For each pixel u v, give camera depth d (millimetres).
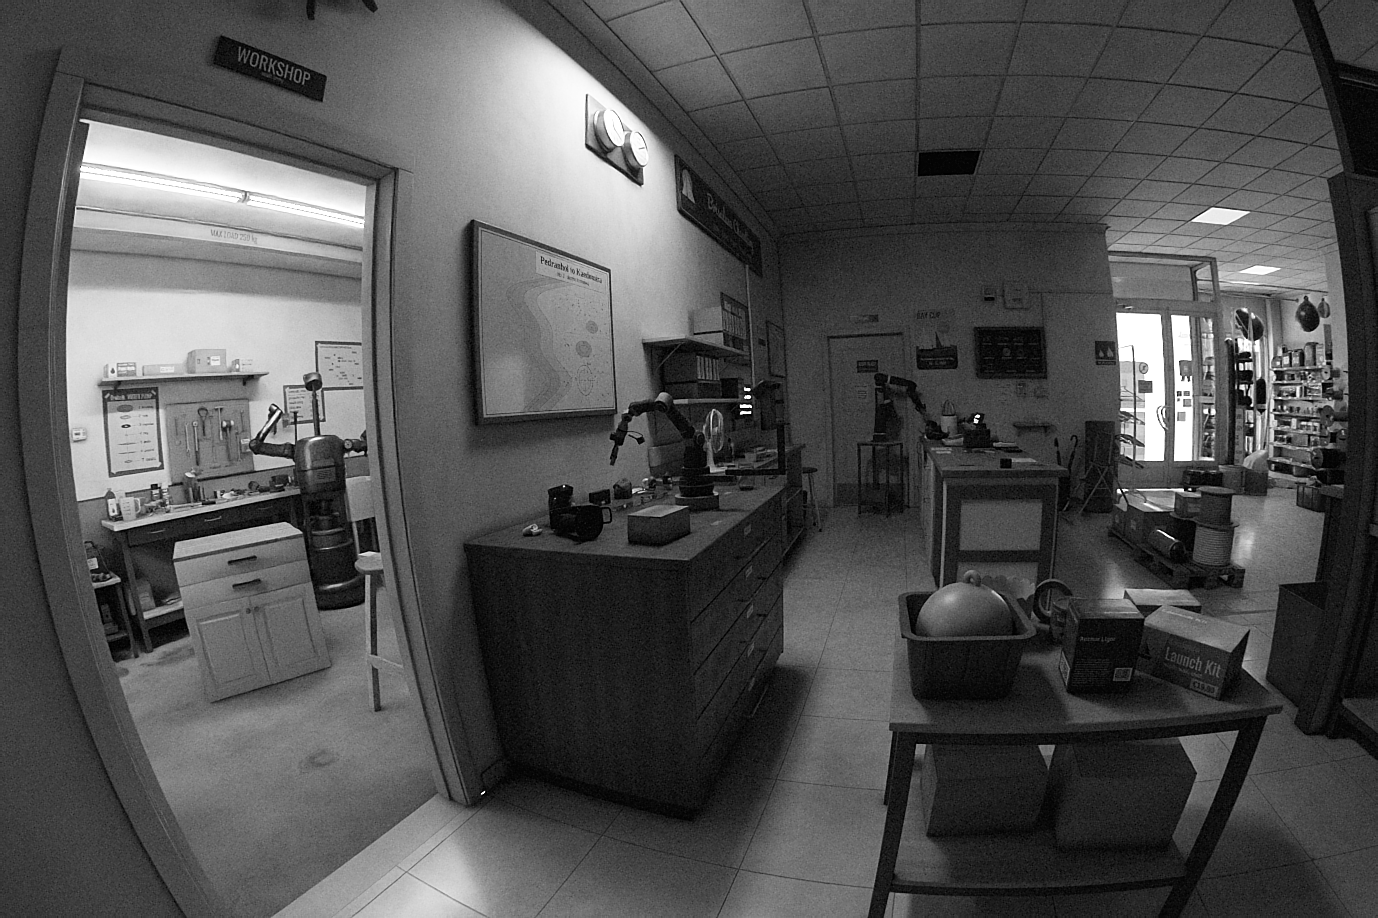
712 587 1589
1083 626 871
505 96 1715
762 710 2199
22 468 481
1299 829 762
